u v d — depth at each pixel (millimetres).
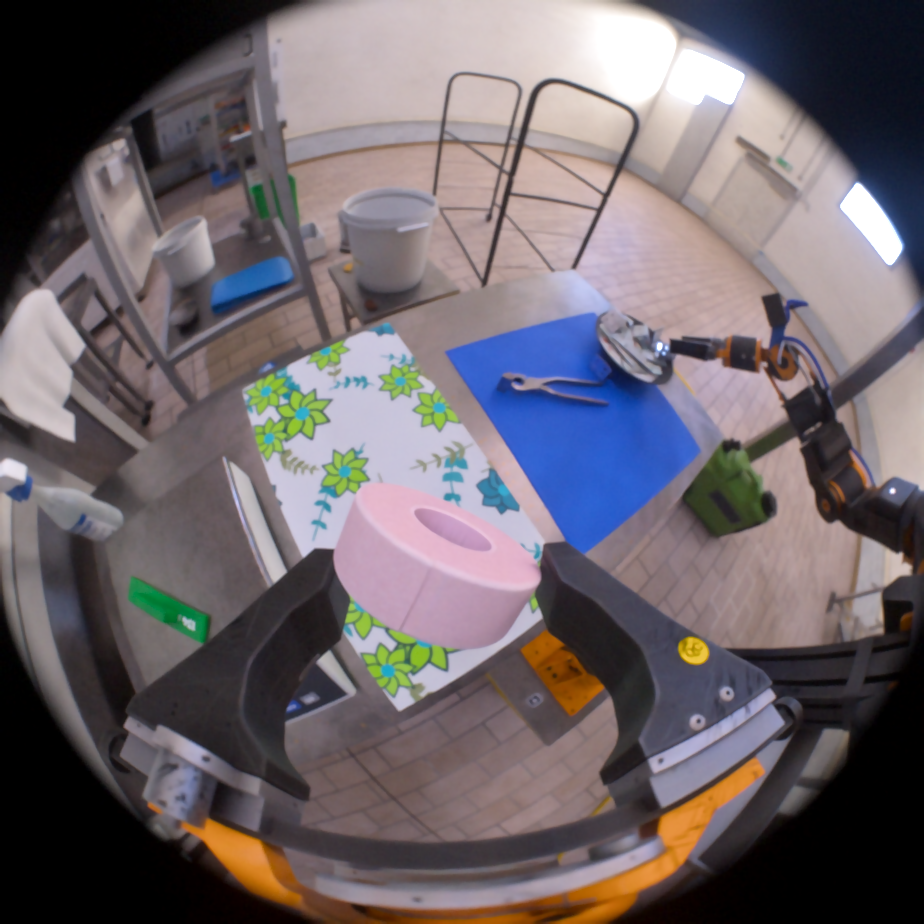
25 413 127
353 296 873
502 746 831
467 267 1787
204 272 909
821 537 1466
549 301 608
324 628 83
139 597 184
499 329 546
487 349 520
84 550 263
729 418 1674
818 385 238
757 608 1159
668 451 499
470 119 3095
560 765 803
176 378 820
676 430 523
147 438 1047
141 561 224
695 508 1293
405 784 716
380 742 784
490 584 77
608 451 476
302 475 390
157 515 251
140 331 590
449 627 77
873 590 774
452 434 446
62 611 150
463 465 430
